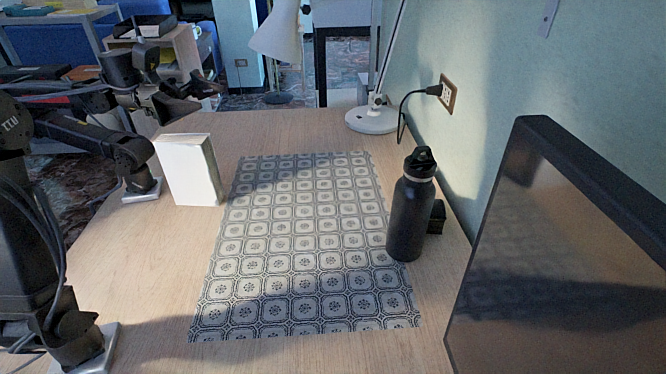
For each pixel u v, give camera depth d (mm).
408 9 1204
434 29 965
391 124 1124
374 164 976
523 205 255
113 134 803
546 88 517
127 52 655
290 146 1063
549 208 227
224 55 3161
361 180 912
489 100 685
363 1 1777
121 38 1941
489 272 312
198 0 5482
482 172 730
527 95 563
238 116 1242
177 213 814
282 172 947
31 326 419
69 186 2165
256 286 642
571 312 212
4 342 429
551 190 224
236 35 3068
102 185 2169
